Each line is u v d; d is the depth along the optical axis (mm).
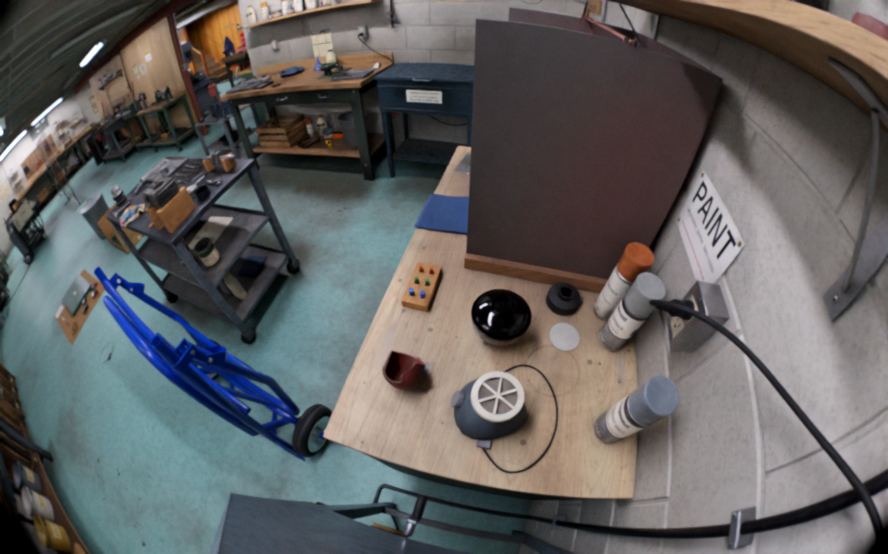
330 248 2093
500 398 471
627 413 406
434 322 687
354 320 1712
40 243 2264
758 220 290
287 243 1753
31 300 1460
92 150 3759
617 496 414
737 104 324
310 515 334
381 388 581
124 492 747
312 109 2827
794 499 100
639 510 371
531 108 483
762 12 82
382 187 2571
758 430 207
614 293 618
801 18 51
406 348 643
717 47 352
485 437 498
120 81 3107
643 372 564
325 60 2384
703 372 361
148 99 3411
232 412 758
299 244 2121
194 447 1100
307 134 2897
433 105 2080
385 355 631
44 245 2218
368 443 504
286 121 2993
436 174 2696
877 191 80
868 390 66
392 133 2800
